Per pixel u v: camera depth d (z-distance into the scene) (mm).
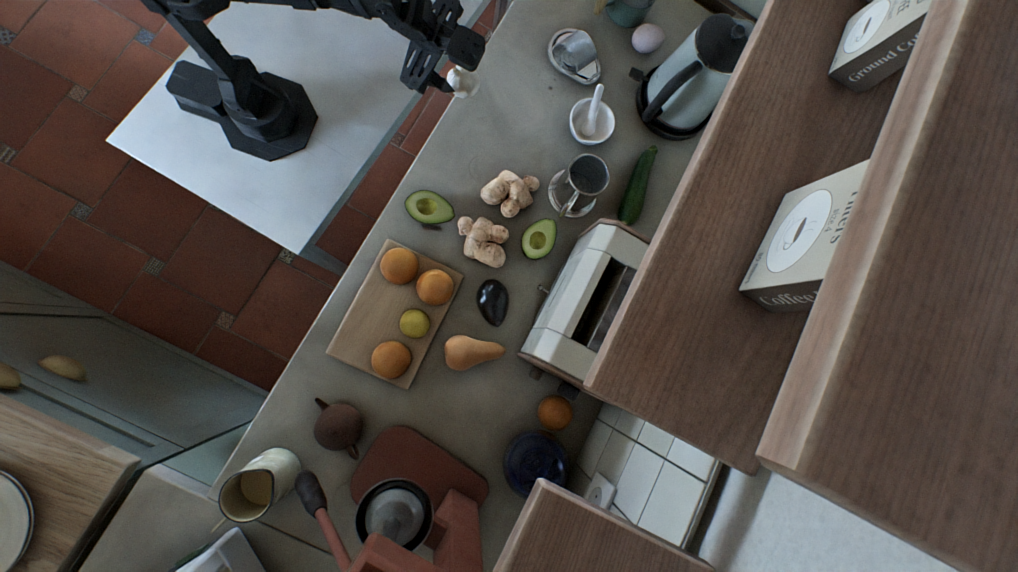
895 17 462
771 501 447
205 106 961
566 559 417
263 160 1013
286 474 735
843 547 362
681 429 452
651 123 977
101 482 735
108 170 1604
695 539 516
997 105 217
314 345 826
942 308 197
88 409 886
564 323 730
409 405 843
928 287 197
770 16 531
